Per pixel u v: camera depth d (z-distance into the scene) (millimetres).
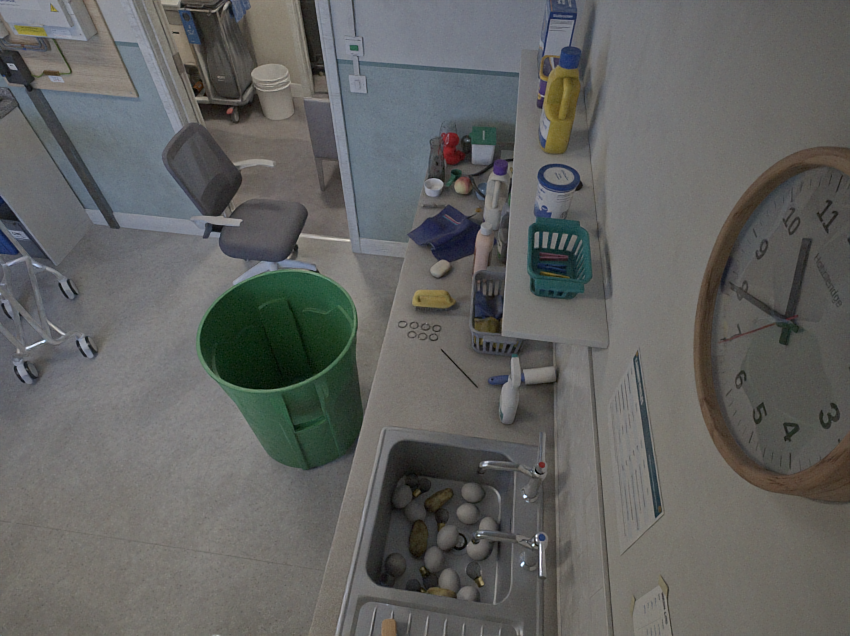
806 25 539
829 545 422
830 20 501
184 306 3104
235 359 2289
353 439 2505
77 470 2440
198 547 2222
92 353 2875
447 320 1892
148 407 2659
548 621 1274
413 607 1293
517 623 1269
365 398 2704
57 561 2184
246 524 2285
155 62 2599
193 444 2528
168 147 2511
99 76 2701
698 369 589
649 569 782
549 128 1567
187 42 3941
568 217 1427
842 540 409
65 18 2360
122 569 2165
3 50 2656
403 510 1676
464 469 1673
